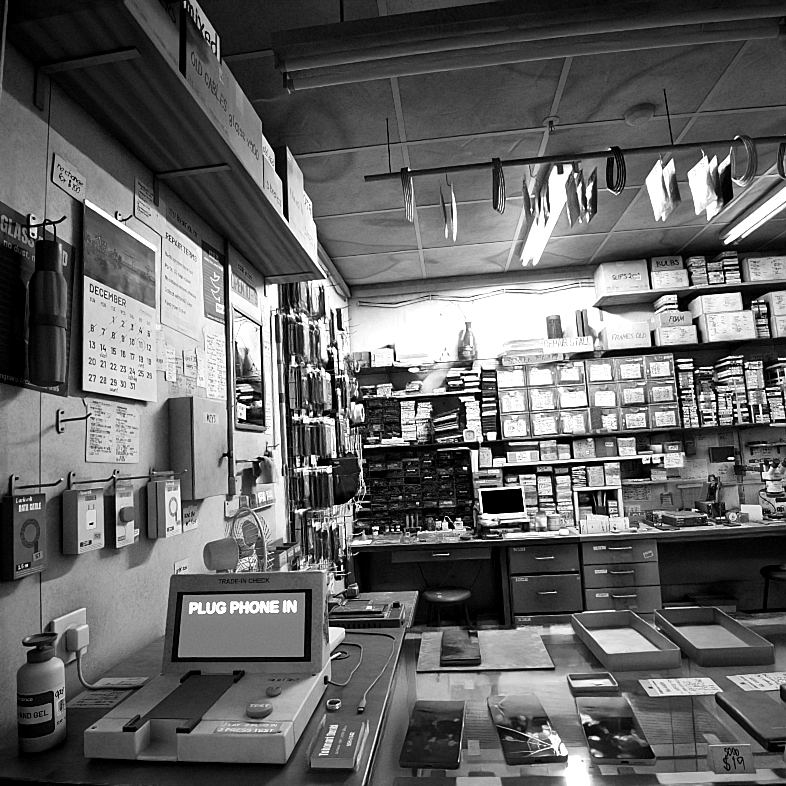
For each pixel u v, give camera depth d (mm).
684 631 1012
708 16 1139
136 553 1154
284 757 649
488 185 2604
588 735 663
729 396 3473
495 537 3136
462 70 1786
